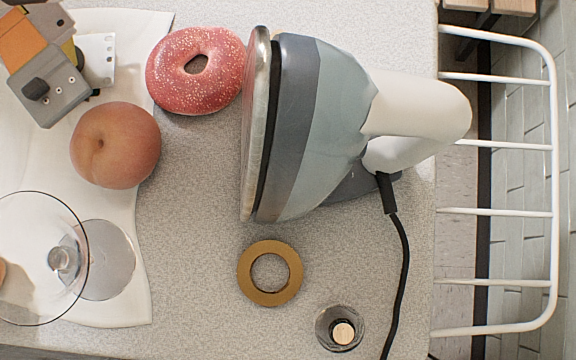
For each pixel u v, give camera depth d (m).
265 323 0.532
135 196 0.548
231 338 0.530
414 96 0.335
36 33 0.331
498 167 1.281
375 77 0.328
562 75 0.952
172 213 0.547
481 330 0.546
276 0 0.574
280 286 0.536
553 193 0.565
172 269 0.540
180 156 0.554
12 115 0.562
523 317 1.068
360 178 0.522
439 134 0.355
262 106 0.282
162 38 0.547
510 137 1.211
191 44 0.544
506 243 1.199
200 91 0.532
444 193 1.428
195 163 0.553
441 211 0.563
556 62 0.978
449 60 1.475
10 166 0.554
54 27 0.442
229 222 0.545
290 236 0.542
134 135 0.482
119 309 0.534
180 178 0.551
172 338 0.531
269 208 0.436
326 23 0.570
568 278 0.890
